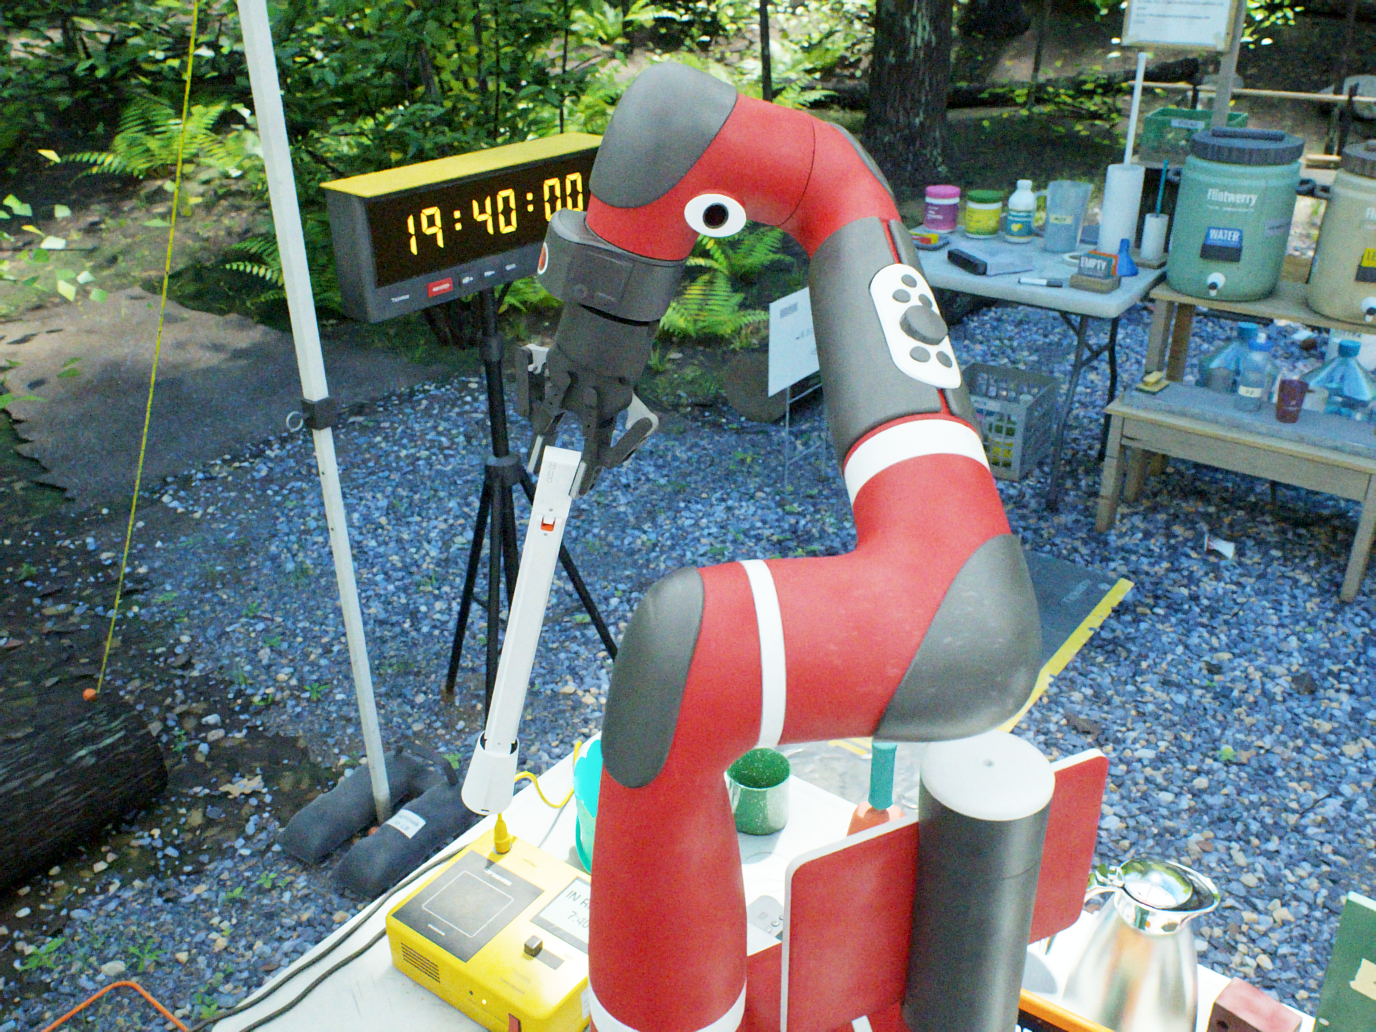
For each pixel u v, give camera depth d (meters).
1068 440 4.515
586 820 1.475
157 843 2.664
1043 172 8.663
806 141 0.871
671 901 0.701
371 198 2.108
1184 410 3.612
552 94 4.727
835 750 2.898
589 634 3.388
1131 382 5.024
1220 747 2.890
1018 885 0.753
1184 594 3.512
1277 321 5.654
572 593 3.582
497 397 2.514
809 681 0.633
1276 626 3.371
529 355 0.988
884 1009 0.881
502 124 5.085
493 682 2.620
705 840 0.688
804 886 0.755
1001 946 0.773
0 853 2.423
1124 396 3.711
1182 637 3.326
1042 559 3.699
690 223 0.869
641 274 0.889
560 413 1.013
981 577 0.659
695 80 0.837
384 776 2.614
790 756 2.881
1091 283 3.666
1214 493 4.111
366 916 1.468
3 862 2.433
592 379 0.964
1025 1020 1.140
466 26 6.109
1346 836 2.620
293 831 2.601
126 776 2.616
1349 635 3.322
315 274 6.063
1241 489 4.119
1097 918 1.240
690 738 0.641
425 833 2.572
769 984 0.883
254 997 1.370
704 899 0.710
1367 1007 1.088
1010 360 5.269
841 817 1.618
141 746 2.648
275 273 5.810
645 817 0.672
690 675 0.633
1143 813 2.699
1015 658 0.648
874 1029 0.873
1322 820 2.656
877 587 0.652
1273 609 3.443
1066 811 0.837
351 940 1.442
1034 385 5.013
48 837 2.500
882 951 0.811
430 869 1.545
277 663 3.299
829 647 0.634
